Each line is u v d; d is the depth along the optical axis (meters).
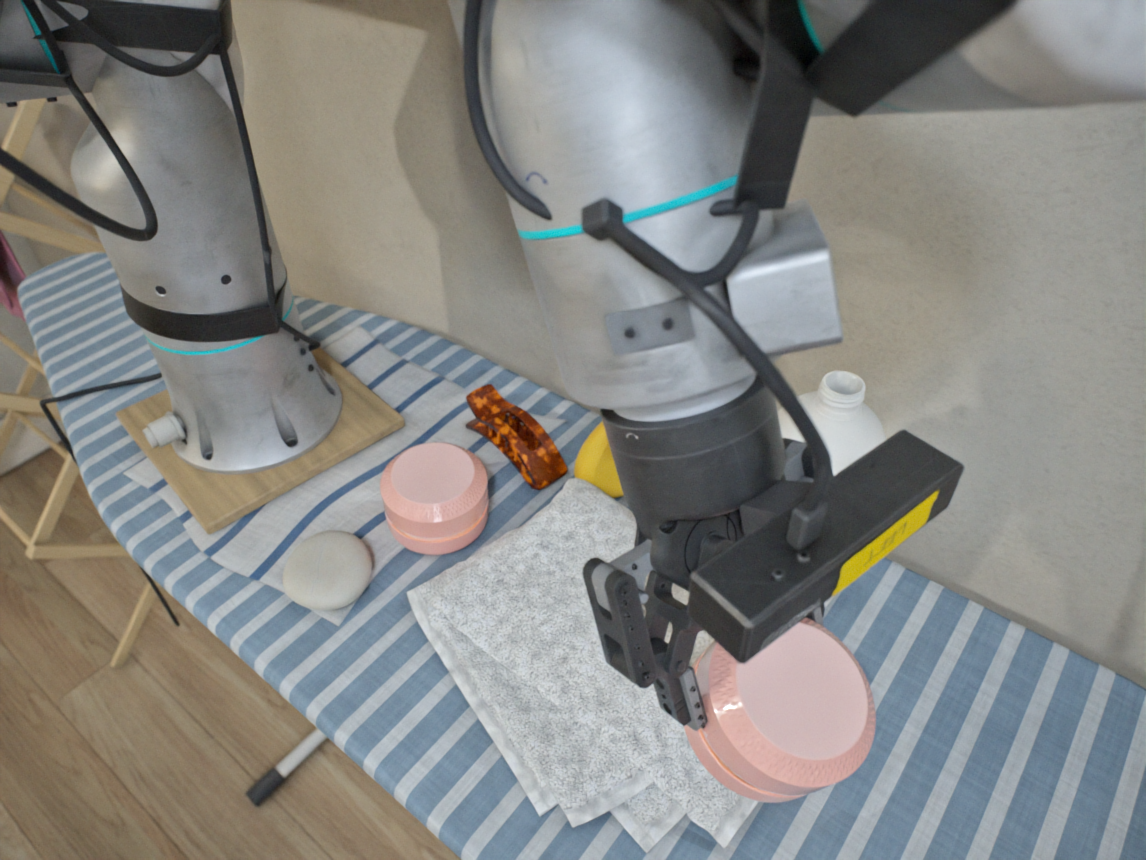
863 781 0.507
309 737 1.436
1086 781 0.503
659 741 0.498
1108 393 0.493
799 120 0.249
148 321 0.618
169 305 0.602
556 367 0.834
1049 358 0.505
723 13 0.235
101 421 0.781
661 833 0.484
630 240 0.248
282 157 0.943
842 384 0.496
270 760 1.435
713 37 0.259
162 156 0.528
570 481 0.646
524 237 0.305
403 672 0.573
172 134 0.522
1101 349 0.482
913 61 0.196
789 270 0.269
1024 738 0.524
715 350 0.291
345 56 0.772
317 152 0.892
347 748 0.539
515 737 0.520
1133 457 0.505
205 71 0.519
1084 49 0.158
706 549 0.355
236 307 0.619
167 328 0.616
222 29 0.490
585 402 0.322
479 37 0.267
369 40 0.738
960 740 0.524
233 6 0.840
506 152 0.285
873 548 0.301
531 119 0.267
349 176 0.879
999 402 0.542
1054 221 0.459
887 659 0.569
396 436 0.753
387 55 0.734
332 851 1.319
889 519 0.299
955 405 0.565
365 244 0.934
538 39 0.252
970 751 0.519
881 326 0.567
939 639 0.579
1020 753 0.517
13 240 1.792
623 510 0.629
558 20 0.248
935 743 0.523
